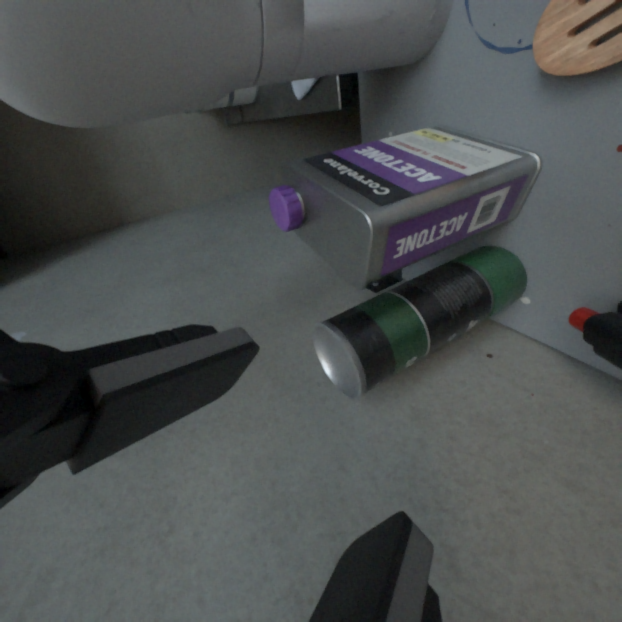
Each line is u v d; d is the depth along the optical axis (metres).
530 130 0.240
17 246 0.878
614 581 0.161
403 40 0.255
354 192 0.202
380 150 0.256
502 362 0.293
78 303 0.543
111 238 0.869
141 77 0.186
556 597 0.159
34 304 0.568
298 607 0.171
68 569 0.203
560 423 0.235
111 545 0.211
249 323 0.411
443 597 0.165
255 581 0.183
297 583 0.179
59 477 0.260
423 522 0.195
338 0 0.209
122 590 0.189
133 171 0.942
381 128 0.367
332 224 0.216
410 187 0.205
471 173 0.218
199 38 0.184
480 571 0.172
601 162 0.211
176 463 0.255
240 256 0.613
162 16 0.168
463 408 0.258
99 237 0.898
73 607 0.186
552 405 0.248
